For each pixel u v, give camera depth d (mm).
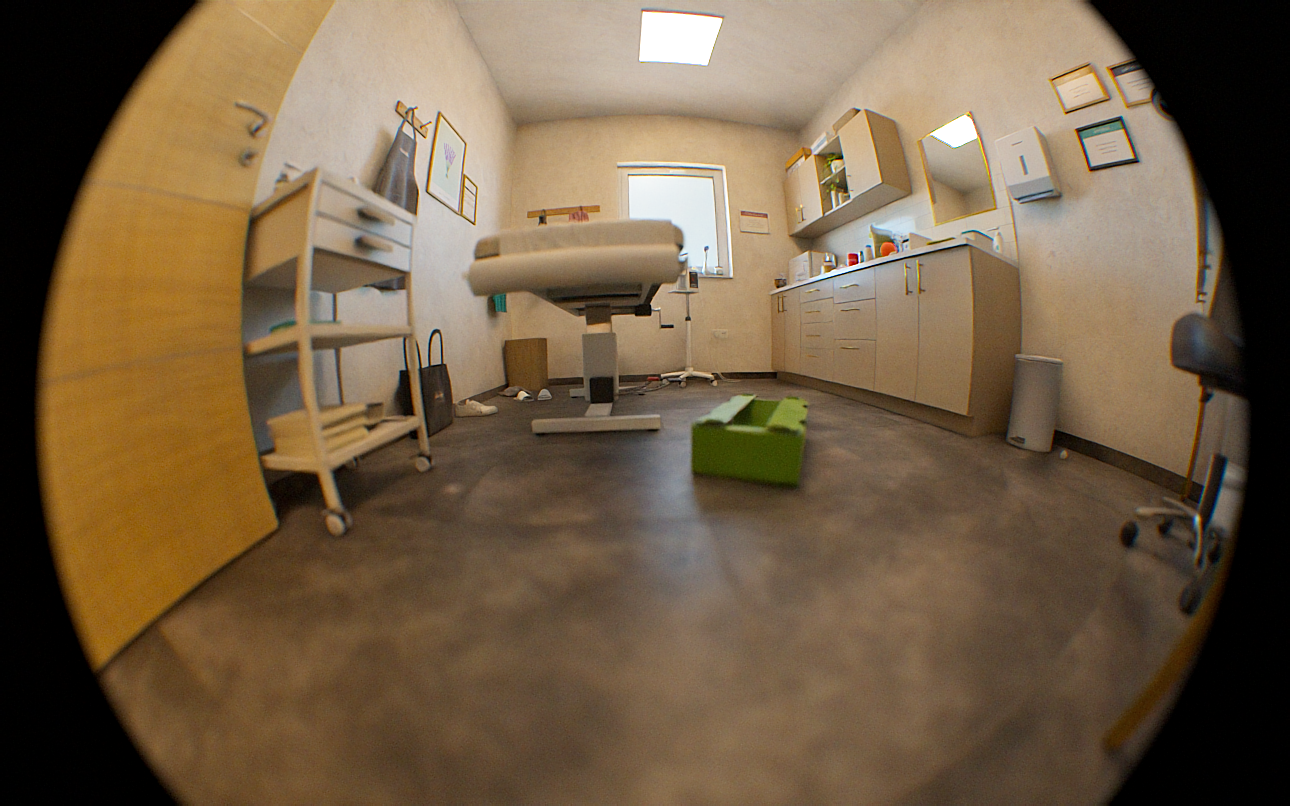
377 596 396
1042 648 160
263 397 583
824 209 2278
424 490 822
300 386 743
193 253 209
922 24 652
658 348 3180
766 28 1298
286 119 378
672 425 1504
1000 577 323
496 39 1329
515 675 308
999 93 523
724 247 3075
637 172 2866
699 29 1404
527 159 2695
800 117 2421
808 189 2408
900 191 1556
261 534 434
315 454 503
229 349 367
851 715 219
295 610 299
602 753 218
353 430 685
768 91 2098
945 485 692
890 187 1546
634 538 627
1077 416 666
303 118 444
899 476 796
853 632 336
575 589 479
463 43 1173
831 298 2066
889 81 1246
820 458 999
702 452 915
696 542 604
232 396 385
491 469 999
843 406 1811
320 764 105
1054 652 140
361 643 294
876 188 1617
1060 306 701
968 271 918
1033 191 616
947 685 202
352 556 482
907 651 276
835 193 2158
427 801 125
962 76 677
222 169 200
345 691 212
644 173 2872
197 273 235
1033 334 900
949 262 1014
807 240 3009
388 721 199
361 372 1073
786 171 2750
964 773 91
